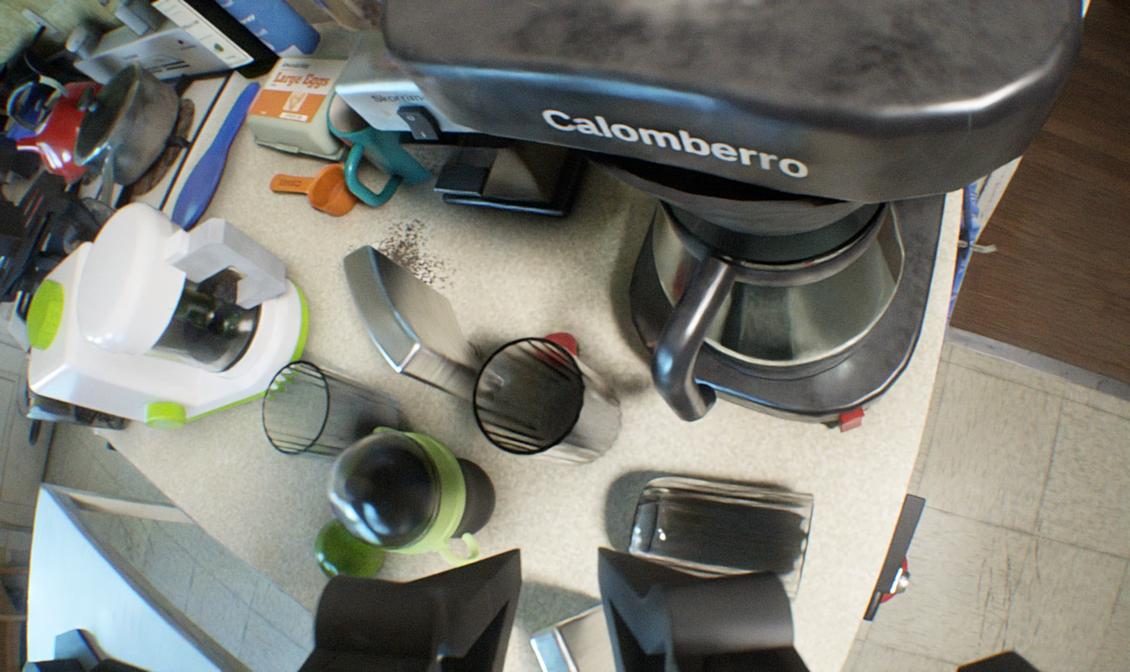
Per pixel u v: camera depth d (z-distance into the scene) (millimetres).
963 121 96
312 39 651
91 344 372
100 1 621
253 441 534
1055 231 1120
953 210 381
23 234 404
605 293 454
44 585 585
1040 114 98
